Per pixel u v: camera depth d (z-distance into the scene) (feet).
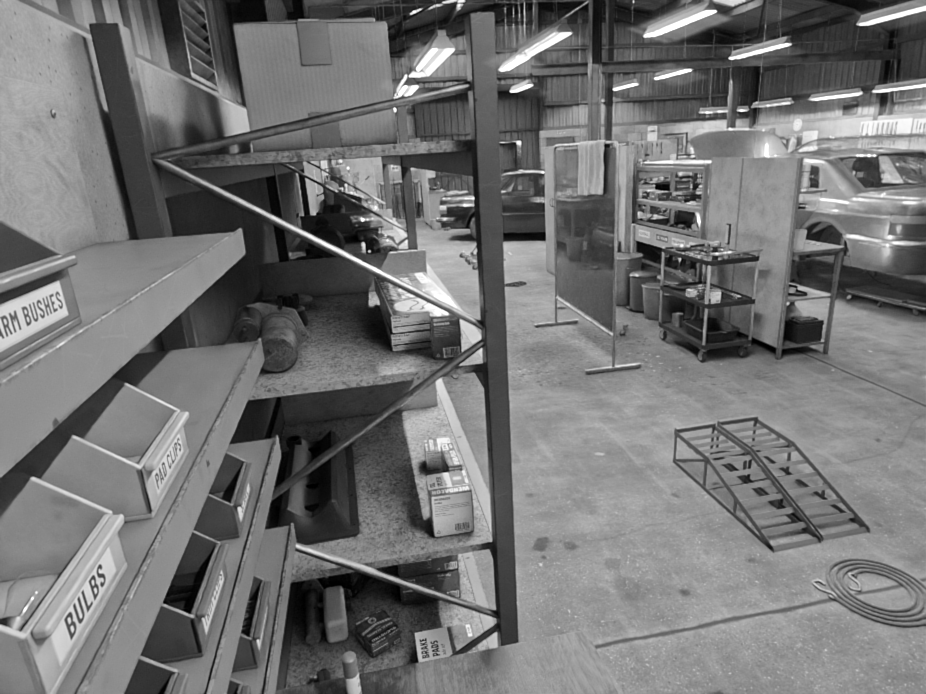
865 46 46.883
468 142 3.253
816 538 8.914
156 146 3.574
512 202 38.272
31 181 2.001
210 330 4.313
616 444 12.160
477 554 9.113
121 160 2.844
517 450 12.173
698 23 56.338
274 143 3.320
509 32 54.825
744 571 8.403
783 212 15.242
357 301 5.445
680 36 57.766
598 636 7.455
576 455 11.830
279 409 6.502
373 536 4.209
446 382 16.021
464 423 13.535
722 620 7.579
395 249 7.111
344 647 5.025
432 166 4.961
